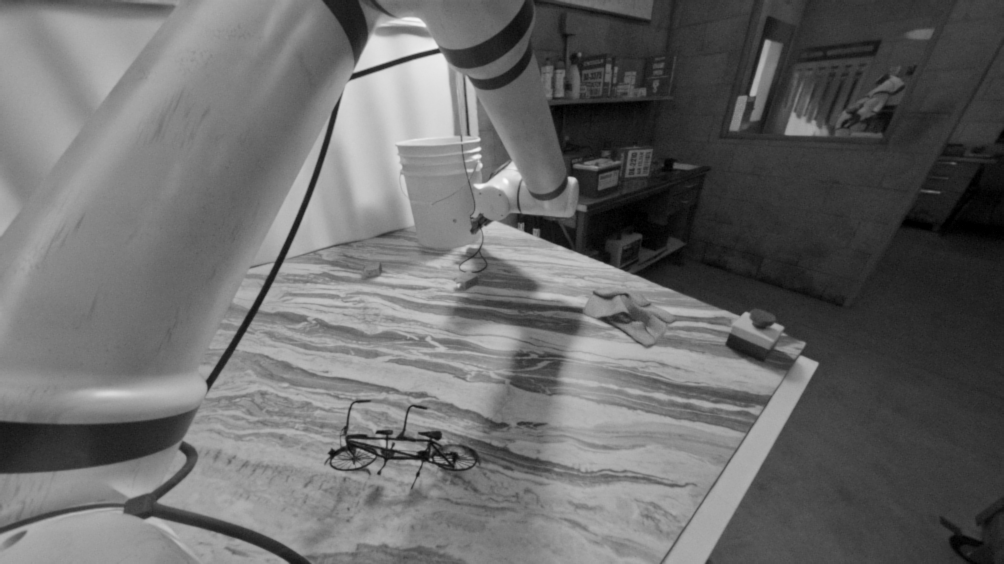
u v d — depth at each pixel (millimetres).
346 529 389
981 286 2289
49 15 693
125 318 203
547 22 1782
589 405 535
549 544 367
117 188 202
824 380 1611
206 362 675
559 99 1837
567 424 505
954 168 2975
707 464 438
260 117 254
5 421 164
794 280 2322
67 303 187
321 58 290
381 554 365
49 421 174
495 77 407
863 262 2004
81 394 186
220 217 240
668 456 451
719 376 576
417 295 884
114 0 731
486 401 553
